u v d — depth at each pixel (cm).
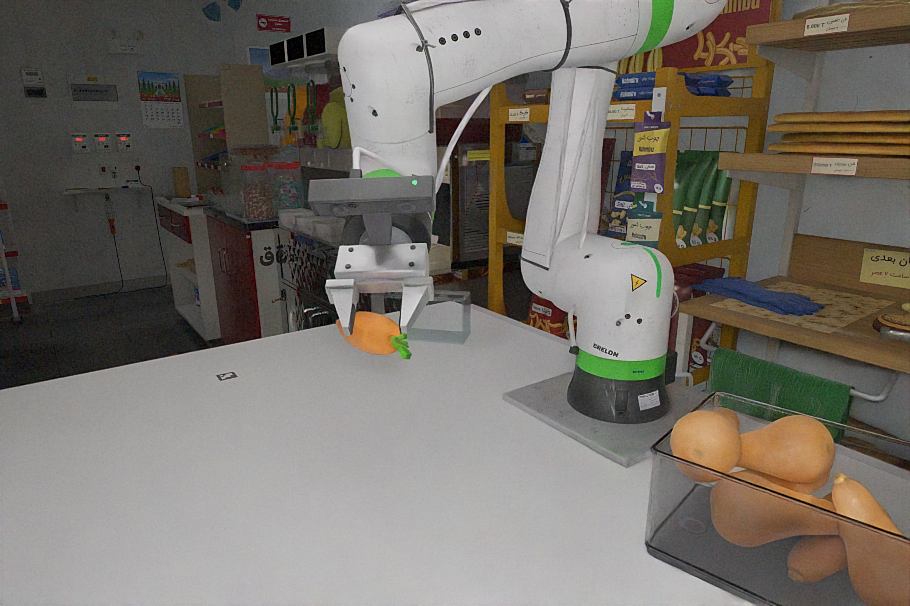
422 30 63.9
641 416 88.6
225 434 89.1
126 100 470.1
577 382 93.5
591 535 66.6
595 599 57.6
